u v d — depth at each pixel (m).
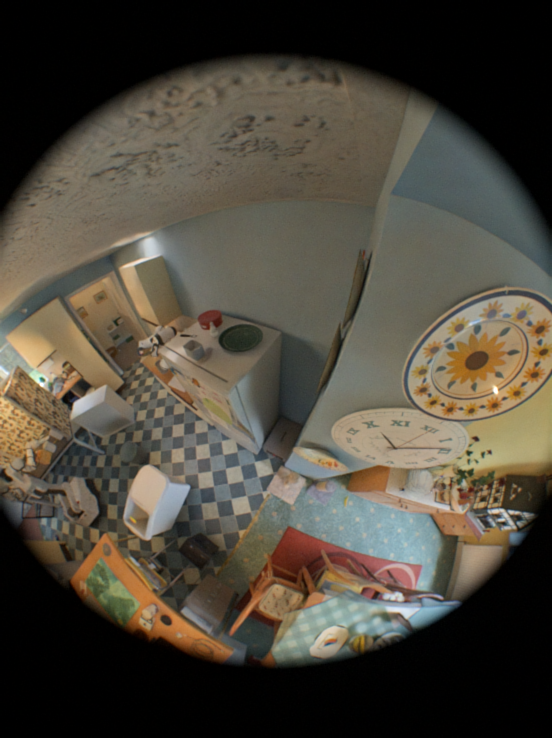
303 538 1.151
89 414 1.461
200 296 1.297
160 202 0.302
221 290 1.128
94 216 0.182
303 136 0.093
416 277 0.156
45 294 1.028
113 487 1.306
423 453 0.337
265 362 0.997
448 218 0.086
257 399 1.108
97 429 1.650
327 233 0.569
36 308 0.949
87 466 1.386
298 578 0.739
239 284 1.011
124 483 1.394
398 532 1.004
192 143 0.089
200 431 2.106
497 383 0.129
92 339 2.040
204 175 0.201
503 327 0.095
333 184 0.267
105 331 3.155
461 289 0.124
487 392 0.146
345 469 0.663
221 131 0.077
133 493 0.927
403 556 0.762
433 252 0.123
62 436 1.069
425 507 0.800
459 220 0.078
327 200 0.452
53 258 0.263
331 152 0.122
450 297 0.140
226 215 0.696
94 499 1.010
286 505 1.447
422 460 0.361
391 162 0.097
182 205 0.416
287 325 1.053
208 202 0.461
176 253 1.069
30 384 0.791
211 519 1.292
